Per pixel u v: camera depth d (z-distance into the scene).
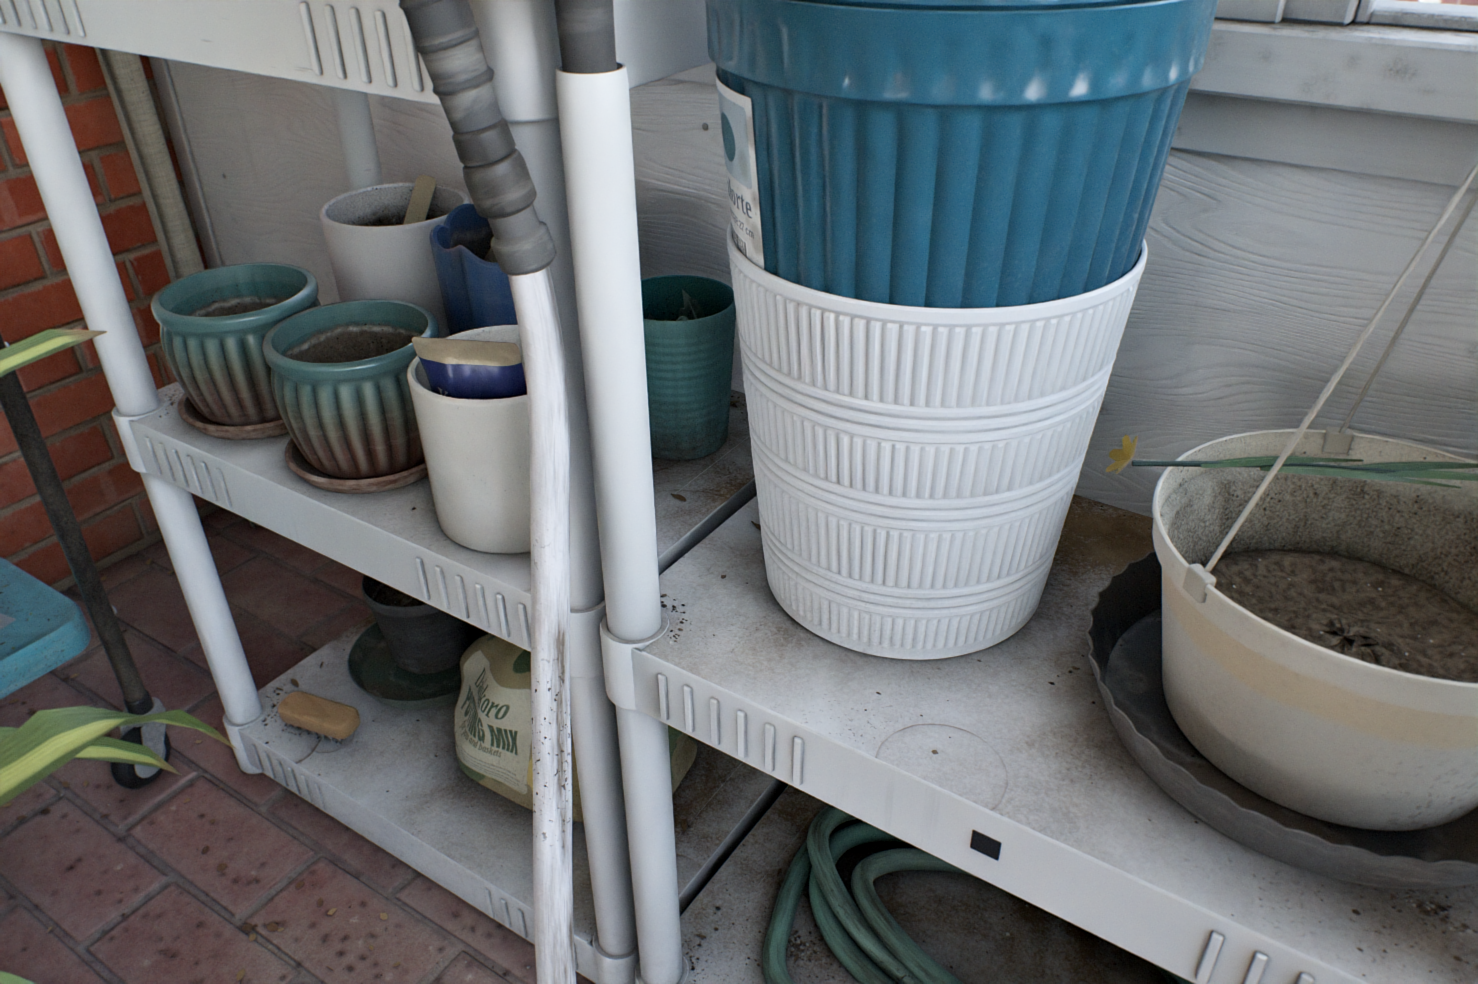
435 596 0.868
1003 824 0.620
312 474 0.926
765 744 0.705
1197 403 0.891
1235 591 0.686
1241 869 0.586
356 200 1.120
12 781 0.500
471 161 0.574
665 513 0.884
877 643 0.723
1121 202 0.562
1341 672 0.527
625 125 0.573
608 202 0.586
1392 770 0.561
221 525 1.730
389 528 0.869
